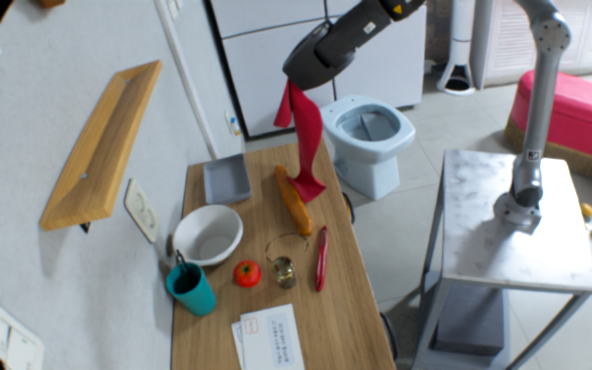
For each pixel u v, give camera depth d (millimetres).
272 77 2134
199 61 1480
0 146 315
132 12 774
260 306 702
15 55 346
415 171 2043
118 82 605
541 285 677
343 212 847
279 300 707
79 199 384
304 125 727
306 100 701
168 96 982
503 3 2081
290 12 1873
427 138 2235
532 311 1361
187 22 1358
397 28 2029
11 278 300
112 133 477
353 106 1884
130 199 620
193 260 739
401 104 2421
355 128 1963
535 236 754
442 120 2349
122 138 462
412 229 1763
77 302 411
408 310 1469
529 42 2310
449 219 826
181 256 654
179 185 946
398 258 1658
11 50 336
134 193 642
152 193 752
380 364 591
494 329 1109
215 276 765
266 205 894
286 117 714
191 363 629
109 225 544
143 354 546
